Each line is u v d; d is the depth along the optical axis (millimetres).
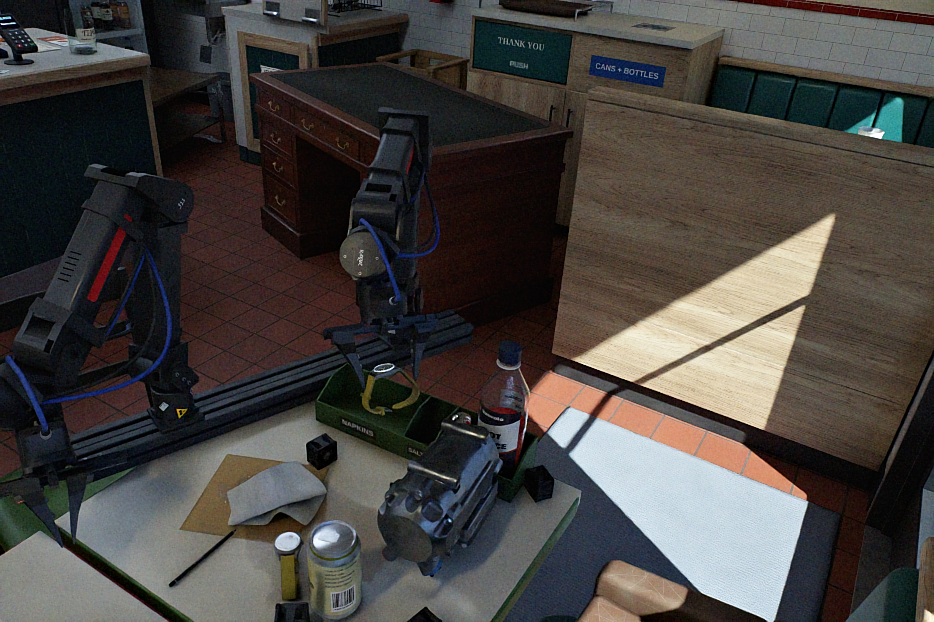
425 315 1093
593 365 2635
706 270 2268
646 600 1174
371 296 989
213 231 3690
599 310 2529
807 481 2333
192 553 1010
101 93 2968
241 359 2731
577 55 3454
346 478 1155
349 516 1086
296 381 1308
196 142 4887
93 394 922
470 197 2719
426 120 1216
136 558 997
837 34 3320
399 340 1414
